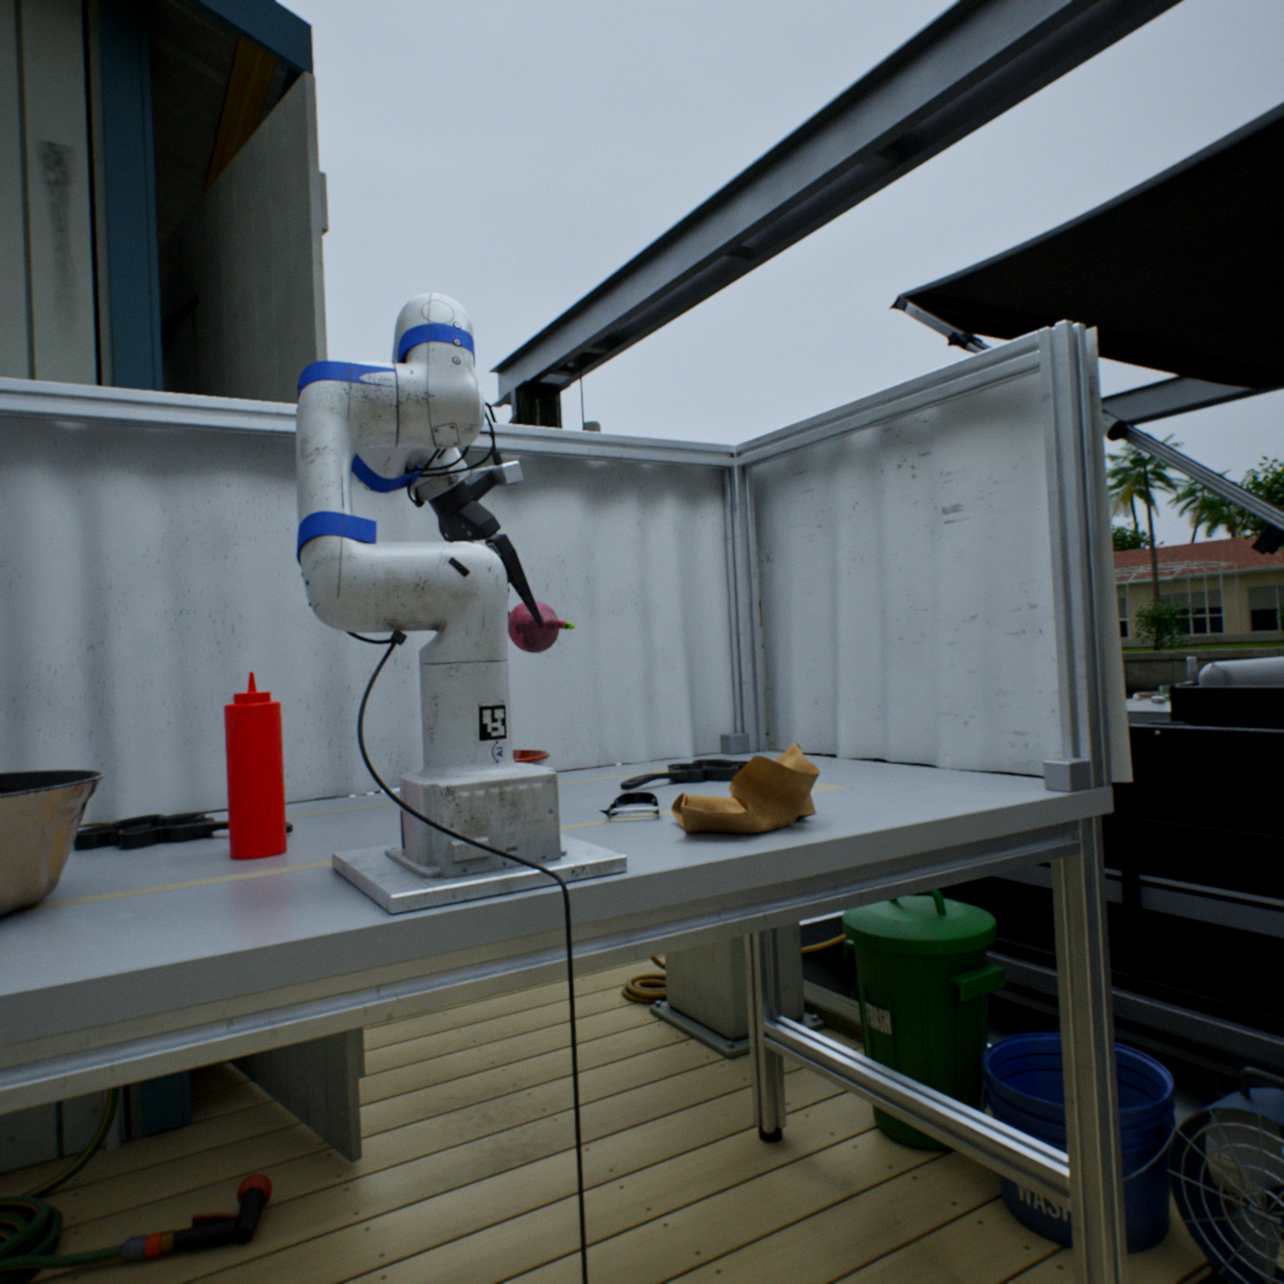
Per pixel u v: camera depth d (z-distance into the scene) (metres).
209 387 2.103
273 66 1.998
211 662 1.305
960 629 1.338
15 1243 1.380
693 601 1.728
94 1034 0.597
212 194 2.059
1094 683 1.136
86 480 1.245
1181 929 2.204
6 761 1.191
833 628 1.593
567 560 1.591
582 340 3.619
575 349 3.602
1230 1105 1.210
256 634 1.336
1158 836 2.245
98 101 1.852
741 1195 1.519
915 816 0.996
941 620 1.366
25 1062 0.578
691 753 1.686
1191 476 2.114
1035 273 2.873
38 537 1.207
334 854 0.868
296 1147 1.743
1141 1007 2.236
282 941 0.647
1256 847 2.056
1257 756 2.048
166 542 1.290
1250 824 2.065
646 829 0.997
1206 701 3.762
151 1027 0.613
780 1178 1.563
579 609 1.599
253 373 1.907
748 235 2.690
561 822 1.066
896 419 1.417
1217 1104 1.234
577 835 0.982
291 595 1.365
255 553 1.341
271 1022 0.657
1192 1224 1.259
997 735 1.305
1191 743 2.170
